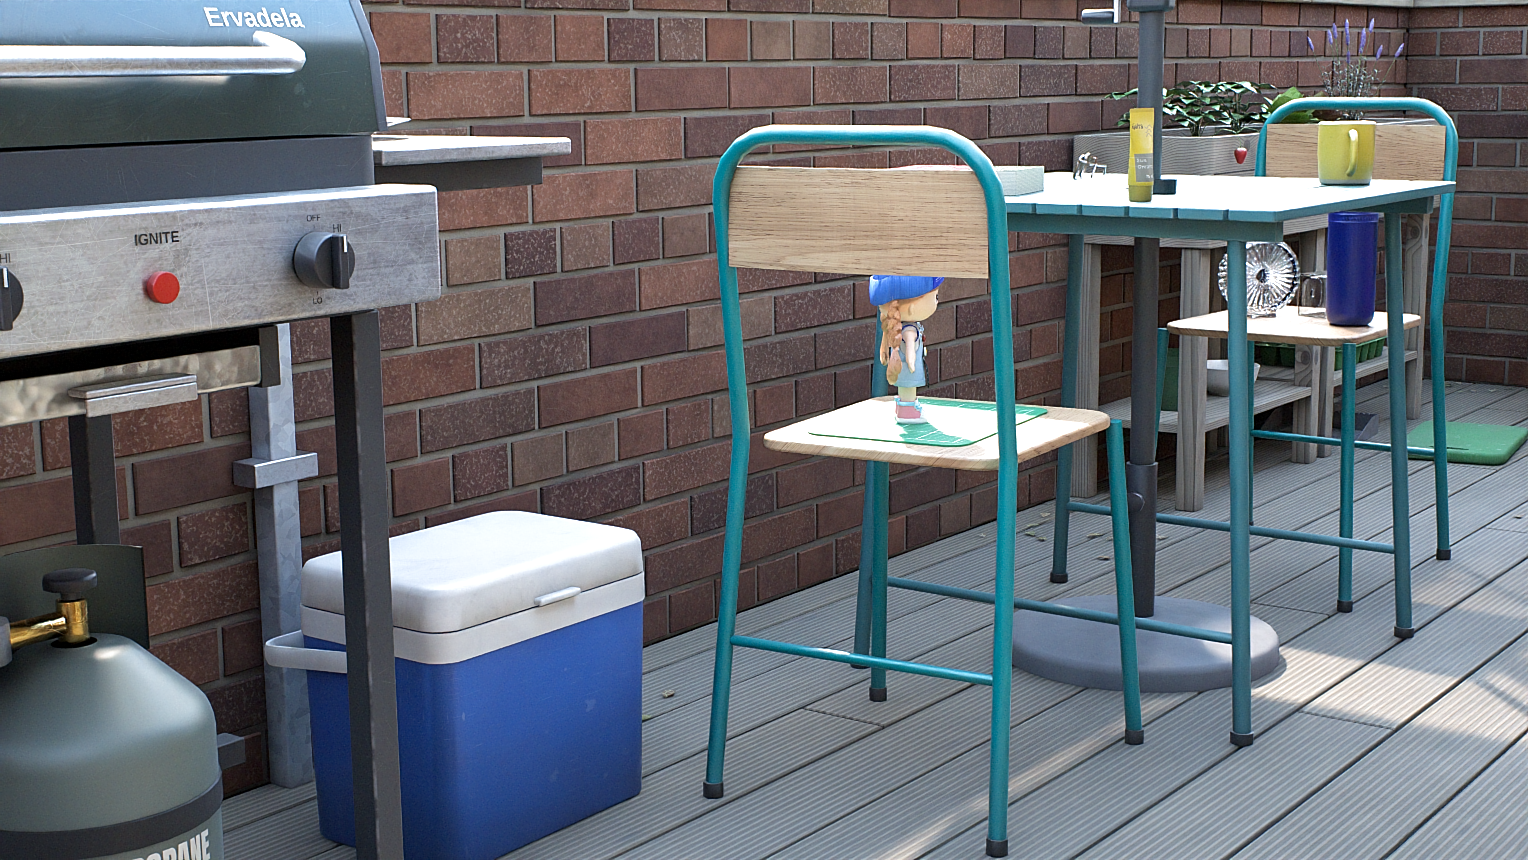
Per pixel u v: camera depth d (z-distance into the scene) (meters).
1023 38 3.980
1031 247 4.084
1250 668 2.708
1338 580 3.369
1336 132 3.026
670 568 3.242
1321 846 2.362
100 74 1.464
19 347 1.408
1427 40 5.670
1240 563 2.685
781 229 2.374
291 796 2.566
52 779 1.710
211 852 1.827
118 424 2.376
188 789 1.785
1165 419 4.180
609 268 3.060
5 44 1.457
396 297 1.688
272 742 2.596
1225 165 4.026
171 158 1.569
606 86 3.008
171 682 1.816
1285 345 4.908
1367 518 4.053
